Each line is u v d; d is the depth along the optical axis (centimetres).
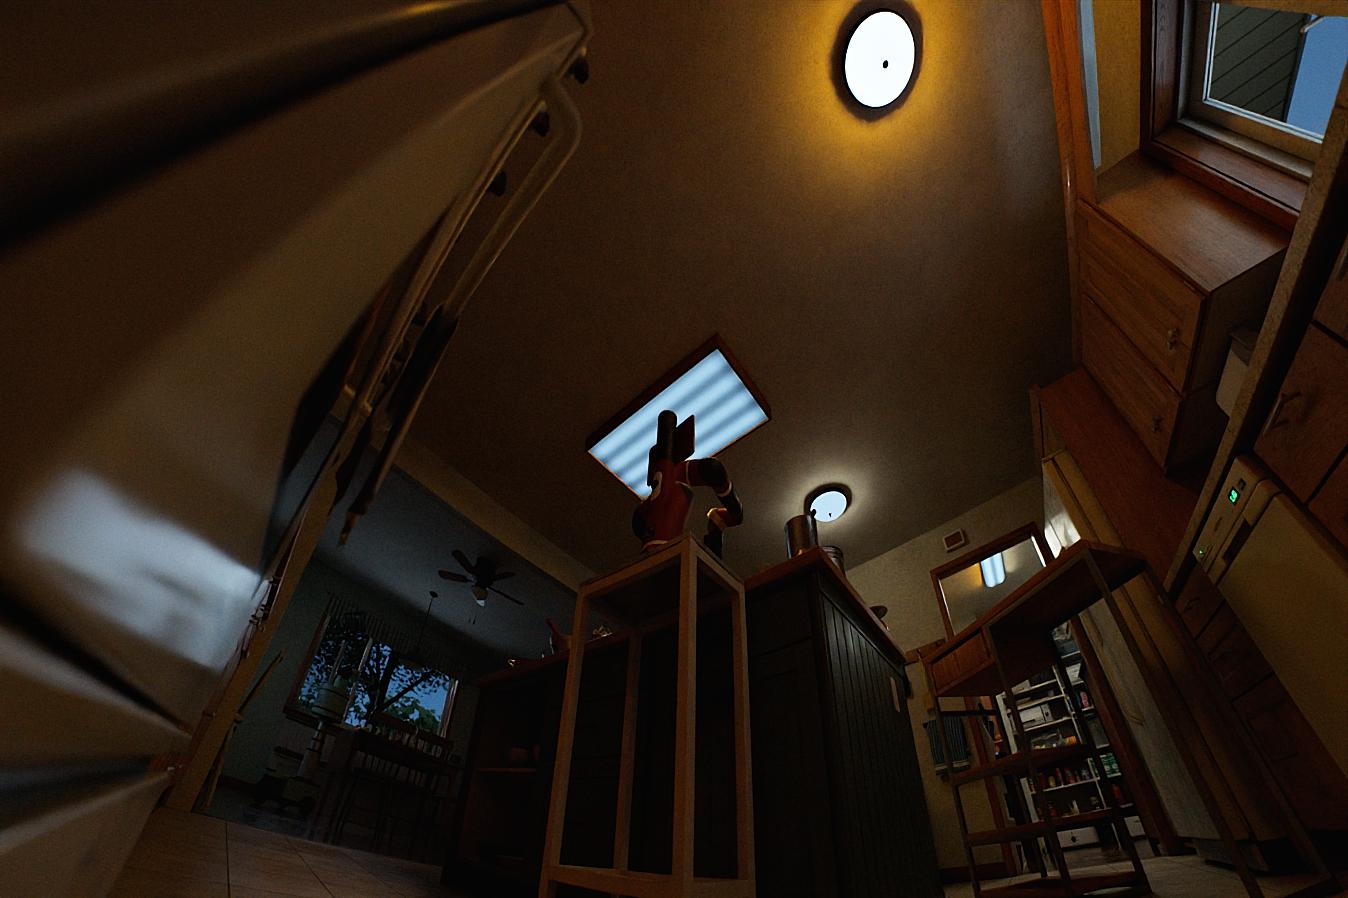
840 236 217.9
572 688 115.3
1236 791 110.6
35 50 5.8
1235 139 108.1
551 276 242.1
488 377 291.2
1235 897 85.4
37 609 6.5
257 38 10.2
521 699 238.2
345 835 260.8
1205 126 117.4
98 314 6.0
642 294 248.3
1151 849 211.0
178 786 150.6
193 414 9.1
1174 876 127.7
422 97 16.1
